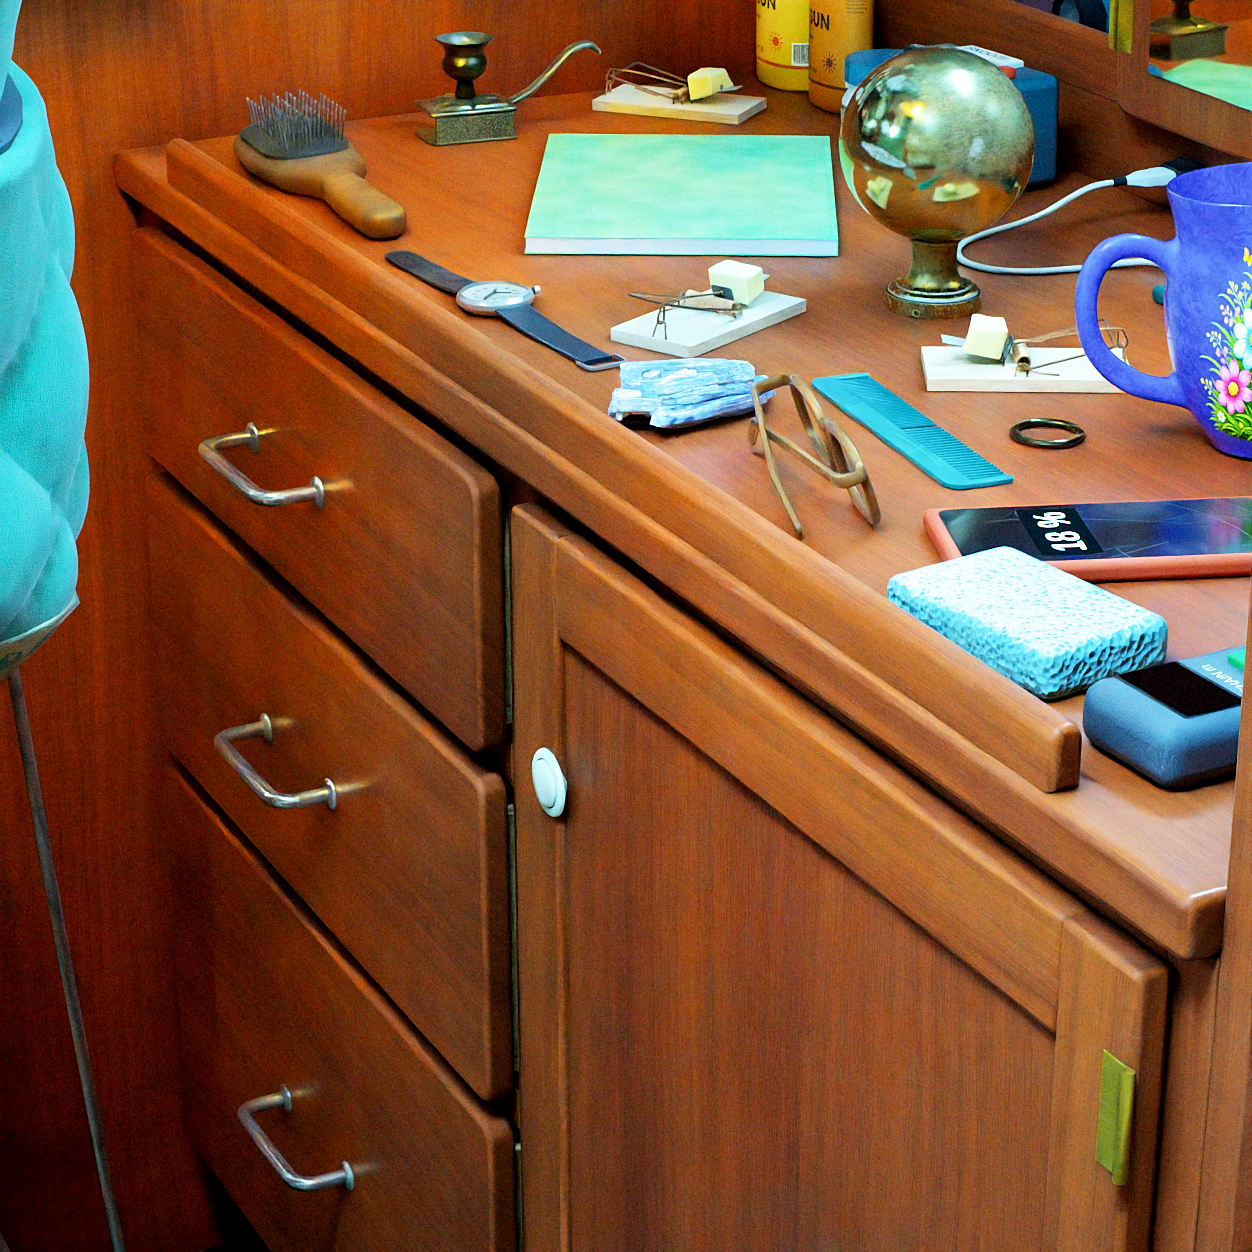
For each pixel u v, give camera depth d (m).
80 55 2.002
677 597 1.448
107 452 2.102
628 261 1.794
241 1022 2.087
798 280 1.760
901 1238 1.333
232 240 1.855
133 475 2.116
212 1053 2.160
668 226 1.819
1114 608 1.277
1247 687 1.070
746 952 1.418
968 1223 1.279
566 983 1.604
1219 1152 1.131
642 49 2.173
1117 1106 1.148
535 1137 1.667
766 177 1.916
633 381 1.525
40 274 1.367
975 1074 1.254
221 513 1.942
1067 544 1.373
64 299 1.401
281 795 1.840
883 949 1.305
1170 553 1.364
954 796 1.258
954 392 1.587
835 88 2.094
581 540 1.511
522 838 1.612
